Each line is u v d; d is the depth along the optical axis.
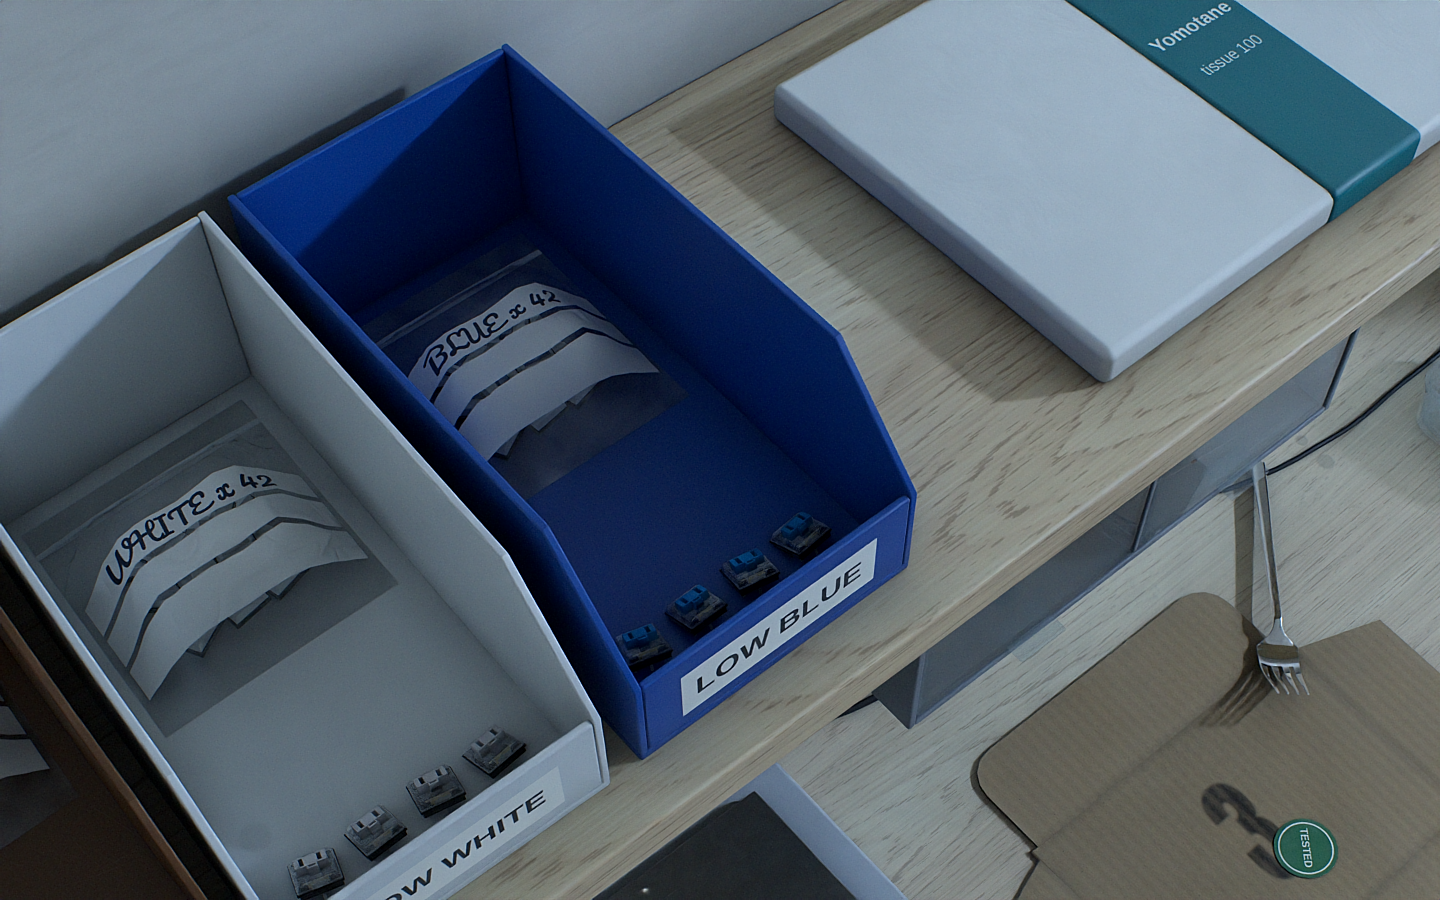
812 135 0.720
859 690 0.617
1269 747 1.166
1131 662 1.194
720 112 0.737
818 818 1.057
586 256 0.680
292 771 0.577
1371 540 1.254
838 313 0.685
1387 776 1.159
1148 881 1.116
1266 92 0.731
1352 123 0.724
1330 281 0.705
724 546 0.626
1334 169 0.710
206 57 0.570
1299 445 1.293
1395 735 1.174
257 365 0.639
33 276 0.581
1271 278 0.704
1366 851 1.131
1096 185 0.700
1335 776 1.157
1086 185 0.700
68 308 0.572
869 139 0.708
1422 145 0.735
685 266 0.621
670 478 0.640
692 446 0.647
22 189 0.554
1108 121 0.719
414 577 0.615
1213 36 0.747
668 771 0.587
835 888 1.024
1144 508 0.988
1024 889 1.110
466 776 0.579
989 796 1.141
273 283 0.605
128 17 0.538
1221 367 0.680
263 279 0.574
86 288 0.572
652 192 0.608
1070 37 0.743
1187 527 1.253
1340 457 1.290
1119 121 0.719
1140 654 1.197
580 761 0.558
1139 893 1.112
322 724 0.586
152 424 0.636
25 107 0.533
